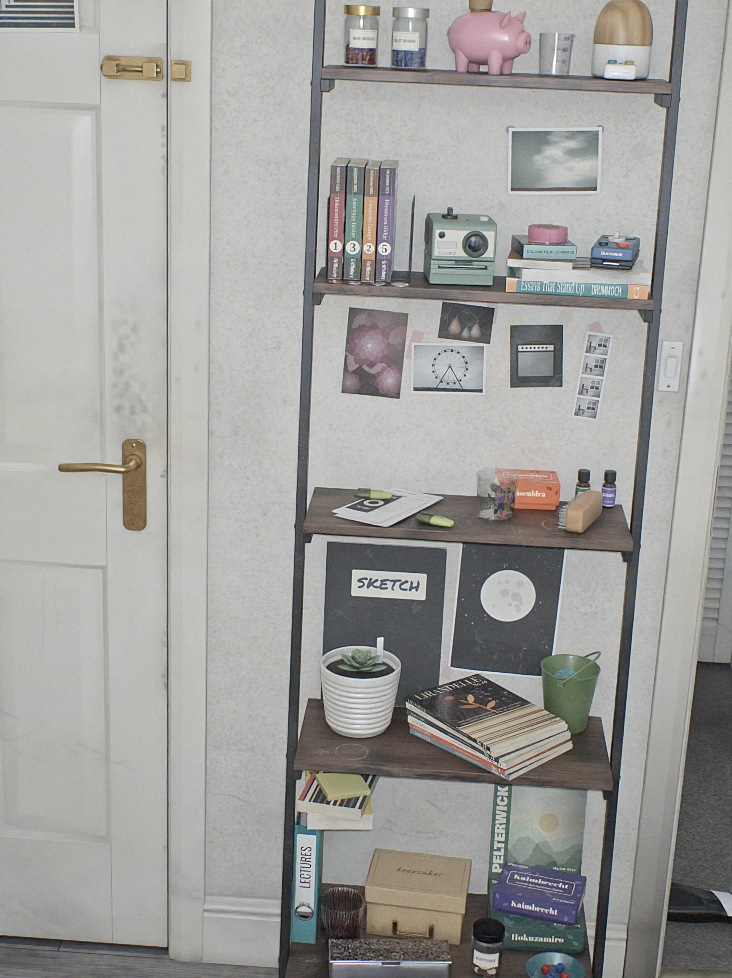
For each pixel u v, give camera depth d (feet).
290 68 7.946
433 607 8.758
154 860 9.487
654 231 8.086
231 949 9.572
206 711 9.112
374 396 8.464
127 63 7.994
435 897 8.715
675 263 8.131
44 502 8.796
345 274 7.821
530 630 8.821
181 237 8.206
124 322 8.434
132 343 8.468
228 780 9.269
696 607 8.692
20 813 9.456
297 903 8.691
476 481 8.579
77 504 8.787
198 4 7.825
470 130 7.985
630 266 7.608
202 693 9.040
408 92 7.945
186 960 9.627
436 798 9.216
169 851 9.449
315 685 9.034
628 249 7.587
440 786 9.189
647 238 8.100
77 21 7.953
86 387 8.589
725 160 7.895
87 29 7.978
